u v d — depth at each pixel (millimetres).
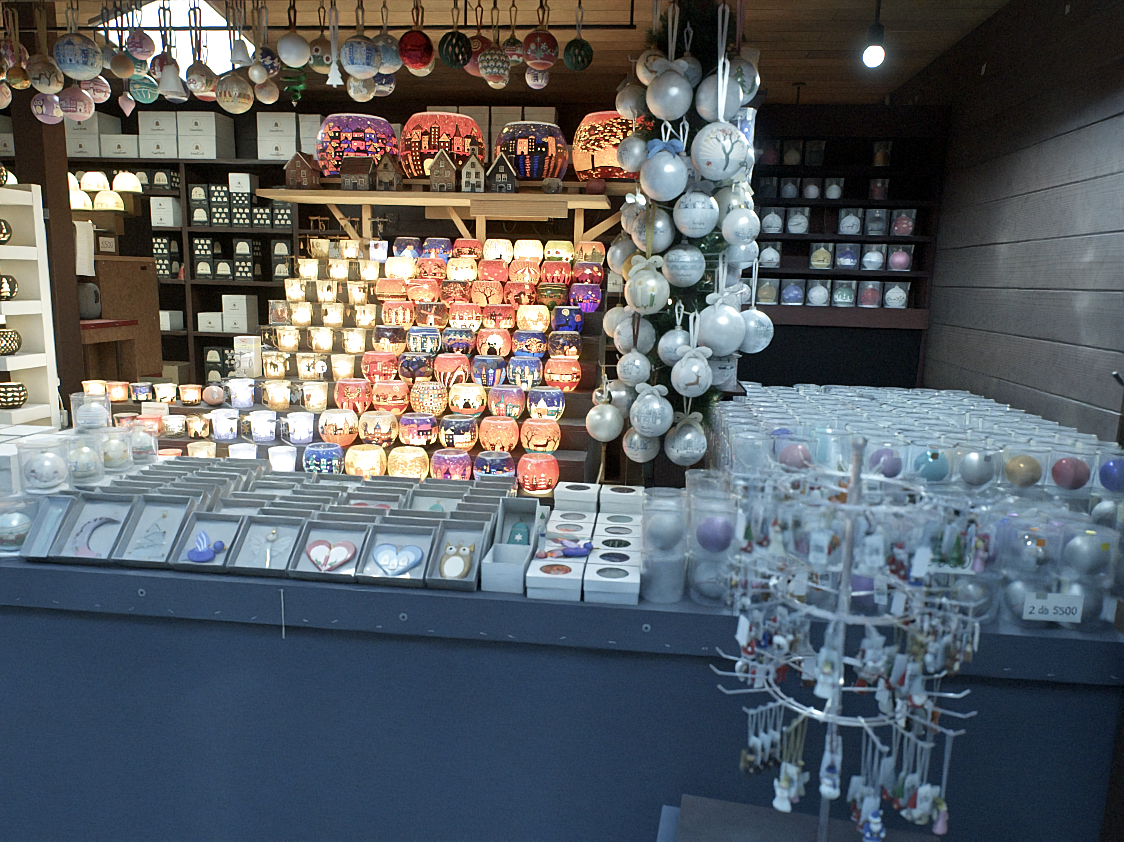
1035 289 2291
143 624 1612
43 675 1656
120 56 1848
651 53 1810
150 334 3350
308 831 1655
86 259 2663
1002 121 2550
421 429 2248
